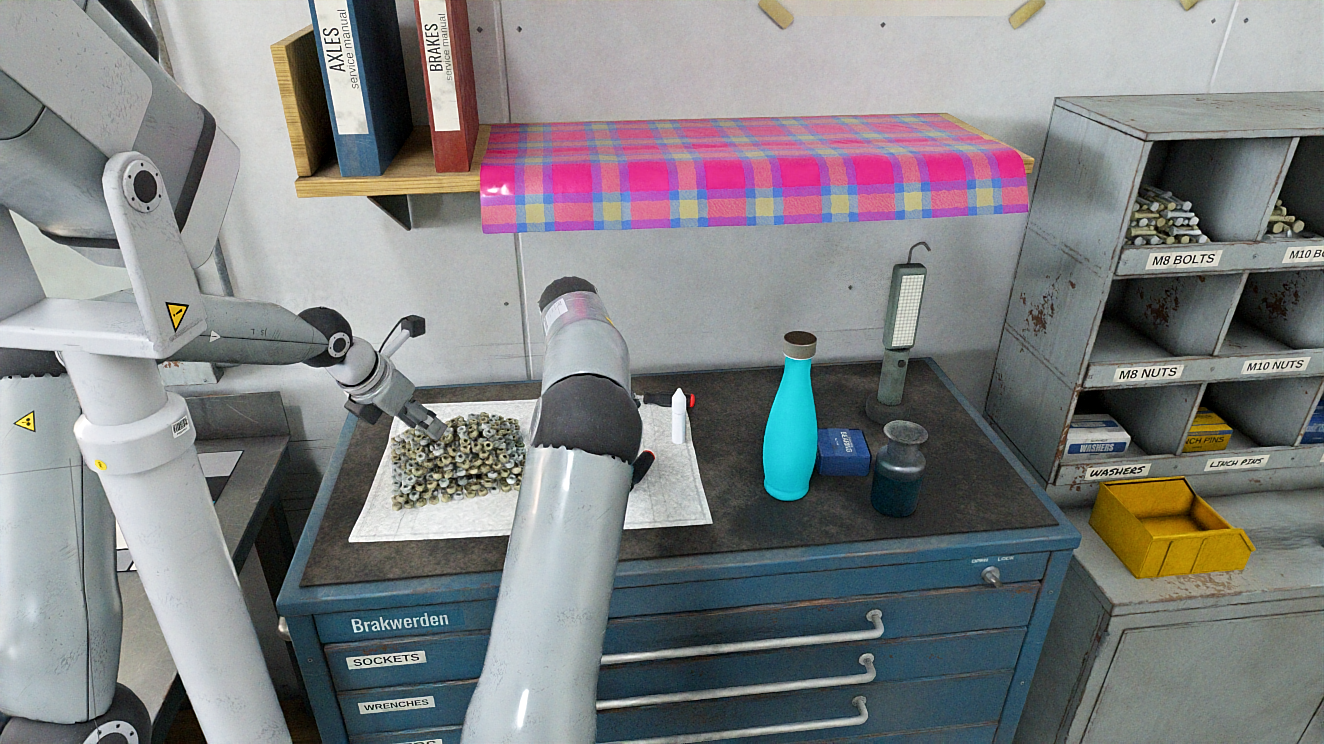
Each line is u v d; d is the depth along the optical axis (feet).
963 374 5.589
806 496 3.982
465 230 4.684
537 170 3.601
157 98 1.431
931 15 4.421
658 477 4.097
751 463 4.214
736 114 4.554
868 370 5.055
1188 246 4.160
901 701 4.191
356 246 4.652
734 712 4.074
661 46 4.334
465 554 3.619
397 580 3.498
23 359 2.266
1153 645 4.491
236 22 4.039
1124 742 4.899
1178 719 4.853
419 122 4.370
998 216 5.049
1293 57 4.788
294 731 5.788
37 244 4.355
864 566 3.692
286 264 4.652
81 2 1.265
